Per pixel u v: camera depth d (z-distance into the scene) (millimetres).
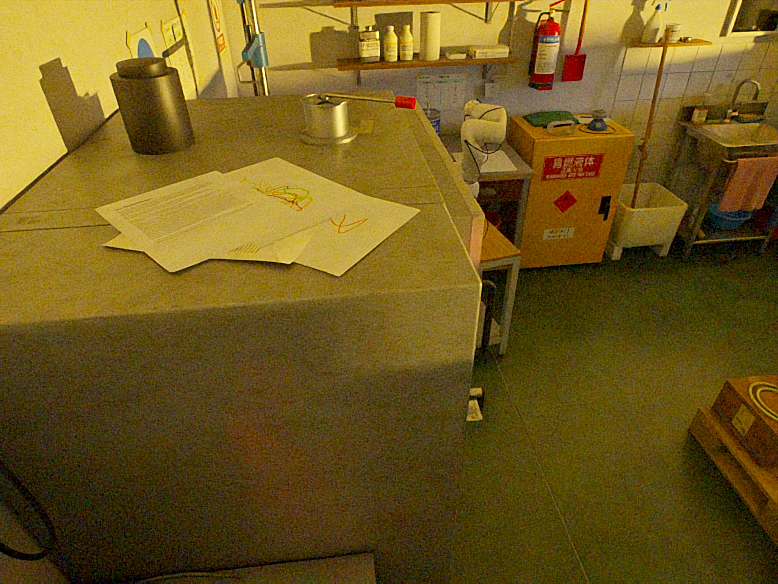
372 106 1237
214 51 2405
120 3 1343
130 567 886
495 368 2593
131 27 1405
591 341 2749
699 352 2661
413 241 691
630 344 2723
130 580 911
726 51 3088
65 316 570
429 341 651
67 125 1026
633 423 2288
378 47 2725
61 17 1037
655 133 3352
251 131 1096
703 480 2045
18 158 860
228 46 2753
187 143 1014
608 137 2828
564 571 1766
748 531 1870
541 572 1765
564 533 1877
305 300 592
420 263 644
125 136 1085
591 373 2551
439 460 803
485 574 1763
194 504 799
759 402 1949
